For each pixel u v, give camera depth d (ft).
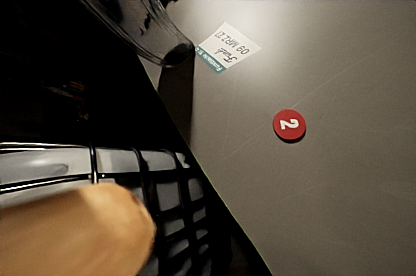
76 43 8.814
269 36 0.423
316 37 0.349
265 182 0.418
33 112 9.572
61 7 7.959
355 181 0.282
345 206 0.287
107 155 1.504
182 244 2.017
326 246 0.303
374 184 0.270
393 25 0.294
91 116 5.705
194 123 0.586
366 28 0.309
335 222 0.295
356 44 0.310
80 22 8.333
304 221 0.328
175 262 1.785
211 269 2.481
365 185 0.275
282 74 0.398
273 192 0.399
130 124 6.735
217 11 0.580
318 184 0.322
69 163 1.062
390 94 0.275
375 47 0.296
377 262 0.274
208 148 0.541
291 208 0.357
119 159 1.618
